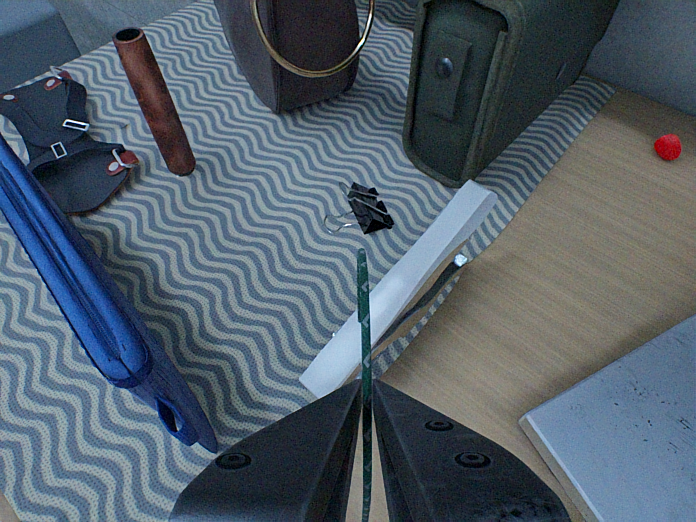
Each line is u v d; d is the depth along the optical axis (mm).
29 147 415
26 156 424
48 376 300
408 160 417
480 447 84
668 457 252
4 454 272
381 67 503
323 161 417
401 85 483
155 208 385
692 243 361
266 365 304
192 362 305
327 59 386
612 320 322
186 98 472
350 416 113
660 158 418
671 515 236
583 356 307
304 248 360
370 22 366
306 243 362
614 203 386
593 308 328
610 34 463
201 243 363
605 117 452
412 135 392
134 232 370
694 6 404
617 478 246
